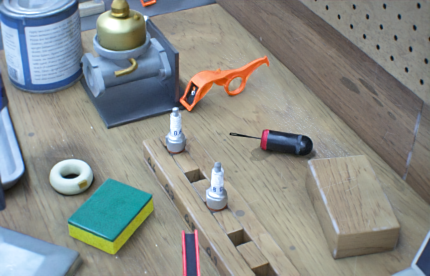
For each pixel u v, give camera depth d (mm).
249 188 800
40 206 764
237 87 965
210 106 927
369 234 699
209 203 721
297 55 970
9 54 921
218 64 1012
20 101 925
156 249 719
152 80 963
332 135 884
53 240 723
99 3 1122
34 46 895
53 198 775
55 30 893
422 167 774
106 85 893
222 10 1148
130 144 858
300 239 737
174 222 752
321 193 741
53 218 750
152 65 907
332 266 706
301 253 720
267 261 671
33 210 758
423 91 706
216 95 948
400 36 718
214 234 698
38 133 870
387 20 731
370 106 840
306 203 782
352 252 711
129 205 737
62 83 944
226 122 900
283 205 778
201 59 1022
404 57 721
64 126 883
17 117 896
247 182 808
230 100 940
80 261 697
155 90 944
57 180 774
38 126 882
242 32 1090
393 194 797
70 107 917
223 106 928
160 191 791
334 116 917
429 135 749
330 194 738
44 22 878
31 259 672
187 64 1010
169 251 718
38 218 749
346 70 868
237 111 920
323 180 756
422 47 689
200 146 811
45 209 760
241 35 1082
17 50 904
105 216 722
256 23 1056
